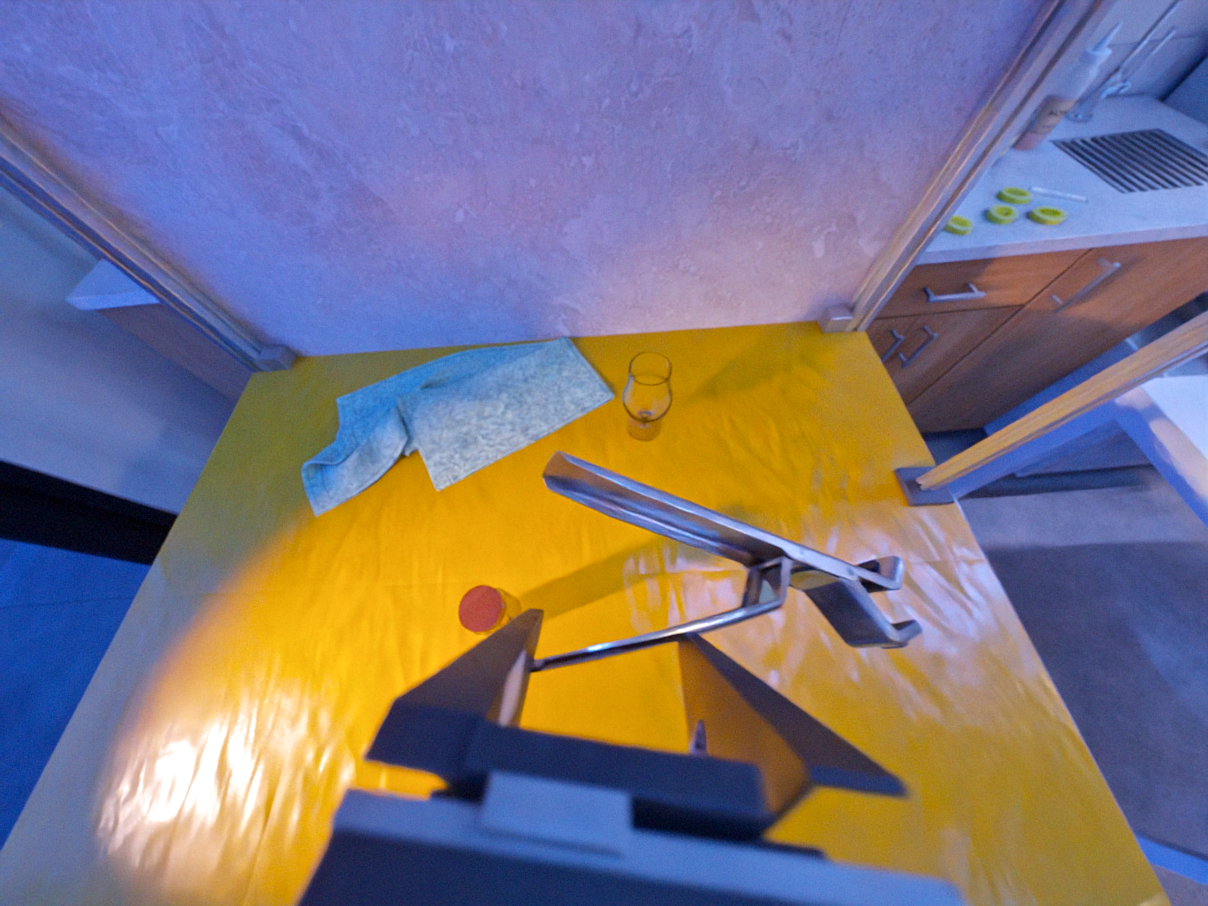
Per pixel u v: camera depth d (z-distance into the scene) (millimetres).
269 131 452
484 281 642
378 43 391
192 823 430
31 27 374
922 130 473
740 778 64
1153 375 322
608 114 448
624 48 400
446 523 585
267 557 577
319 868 53
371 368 755
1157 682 1116
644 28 387
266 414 714
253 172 489
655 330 752
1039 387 1218
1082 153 857
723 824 63
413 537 578
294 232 559
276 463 659
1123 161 840
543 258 608
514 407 676
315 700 481
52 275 904
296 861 409
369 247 583
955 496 1182
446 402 666
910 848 384
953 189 499
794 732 83
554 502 591
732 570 525
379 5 368
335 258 597
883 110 454
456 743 67
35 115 433
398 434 633
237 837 421
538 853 57
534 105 439
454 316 705
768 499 571
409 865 54
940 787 405
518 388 686
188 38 384
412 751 66
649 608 508
